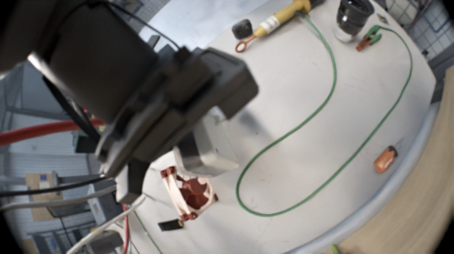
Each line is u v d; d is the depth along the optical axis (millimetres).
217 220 249
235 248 226
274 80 244
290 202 208
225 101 54
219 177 259
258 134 244
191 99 59
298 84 228
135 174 74
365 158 166
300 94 225
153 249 308
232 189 247
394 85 145
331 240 177
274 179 224
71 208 481
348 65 193
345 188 174
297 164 214
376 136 161
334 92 202
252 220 225
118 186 69
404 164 140
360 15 110
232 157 166
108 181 363
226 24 340
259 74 255
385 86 156
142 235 330
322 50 214
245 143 250
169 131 51
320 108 205
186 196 193
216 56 71
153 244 309
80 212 654
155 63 63
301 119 220
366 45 165
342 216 164
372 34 165
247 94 56
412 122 117
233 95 54
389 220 65
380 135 157
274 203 217
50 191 51
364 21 117
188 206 180
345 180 177
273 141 233
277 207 214
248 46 269
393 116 145
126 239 239
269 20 225
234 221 237
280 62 243
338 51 202
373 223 89
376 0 427
